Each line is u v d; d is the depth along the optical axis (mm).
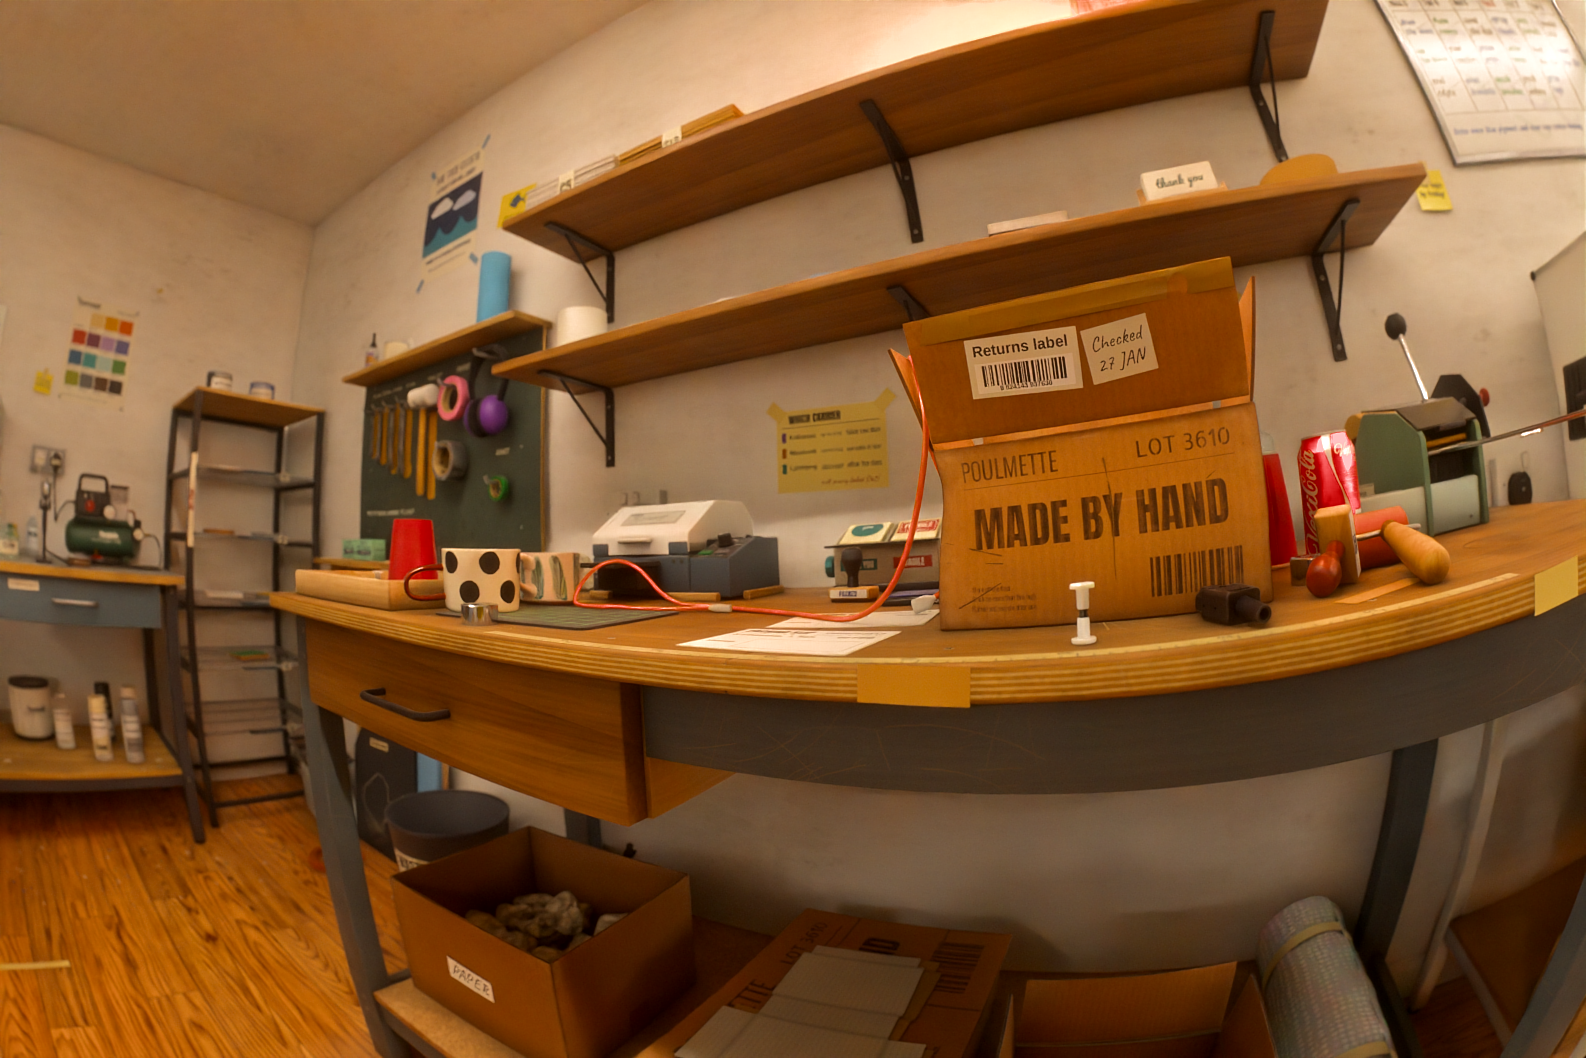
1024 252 791
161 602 1805
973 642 413
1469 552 265
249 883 1162
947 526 493
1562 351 385
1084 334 420
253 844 1390
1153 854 722
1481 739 430
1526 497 437
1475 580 198
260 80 1610
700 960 914
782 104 994
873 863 959
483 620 618
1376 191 527
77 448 1595
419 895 744
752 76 1363
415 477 1747
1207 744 291
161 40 1287
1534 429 225
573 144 1647
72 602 1134
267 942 928
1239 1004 346
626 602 923
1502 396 509
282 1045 608
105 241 1728
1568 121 365
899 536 901
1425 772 455
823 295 936
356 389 2088
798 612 651
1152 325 393
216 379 1917
